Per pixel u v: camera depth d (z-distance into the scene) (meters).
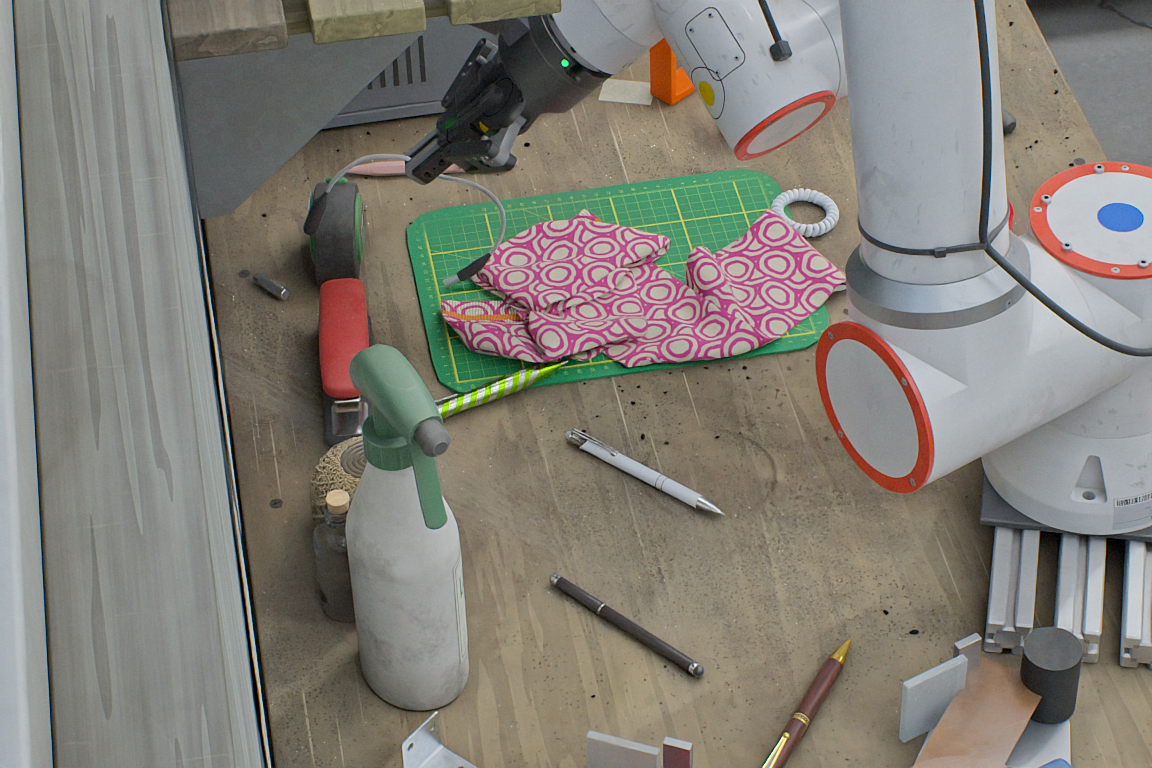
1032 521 1.921
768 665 1.880
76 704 0.817
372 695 1.868
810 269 2.158
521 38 1.994
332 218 2.144
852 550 1.956
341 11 1.575
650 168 2.278
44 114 1.028
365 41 1.697
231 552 1.428
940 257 1.706
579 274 2.151
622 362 2.092
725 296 2.122
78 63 1.051
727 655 1.887
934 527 1.971
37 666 0.798
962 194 1.690
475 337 2.096
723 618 1.912
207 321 1.767
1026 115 2.318
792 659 1.883
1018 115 2.319
